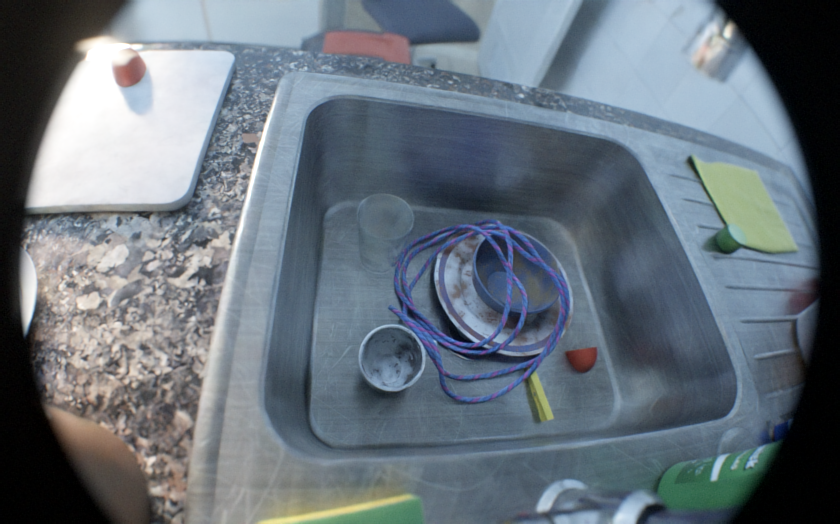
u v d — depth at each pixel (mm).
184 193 274
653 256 428
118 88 320
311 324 420
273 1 1551
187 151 296
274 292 260
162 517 175
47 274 225
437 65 2134
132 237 257
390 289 472
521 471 230
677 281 391
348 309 445
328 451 306
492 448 279
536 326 474
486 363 447
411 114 417
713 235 418
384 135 439
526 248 498
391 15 1421
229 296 247
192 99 329
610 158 483
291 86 379
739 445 261
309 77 392
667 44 967
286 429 256
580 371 465
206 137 310
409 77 436
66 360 202
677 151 491
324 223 501
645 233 442
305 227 374
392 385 398
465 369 437
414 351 398
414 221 538
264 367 233
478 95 447
